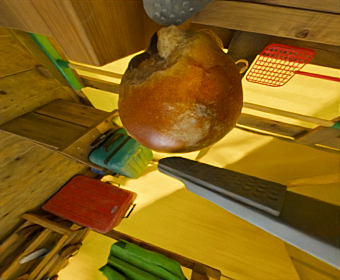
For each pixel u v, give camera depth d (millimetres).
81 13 67
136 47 112
